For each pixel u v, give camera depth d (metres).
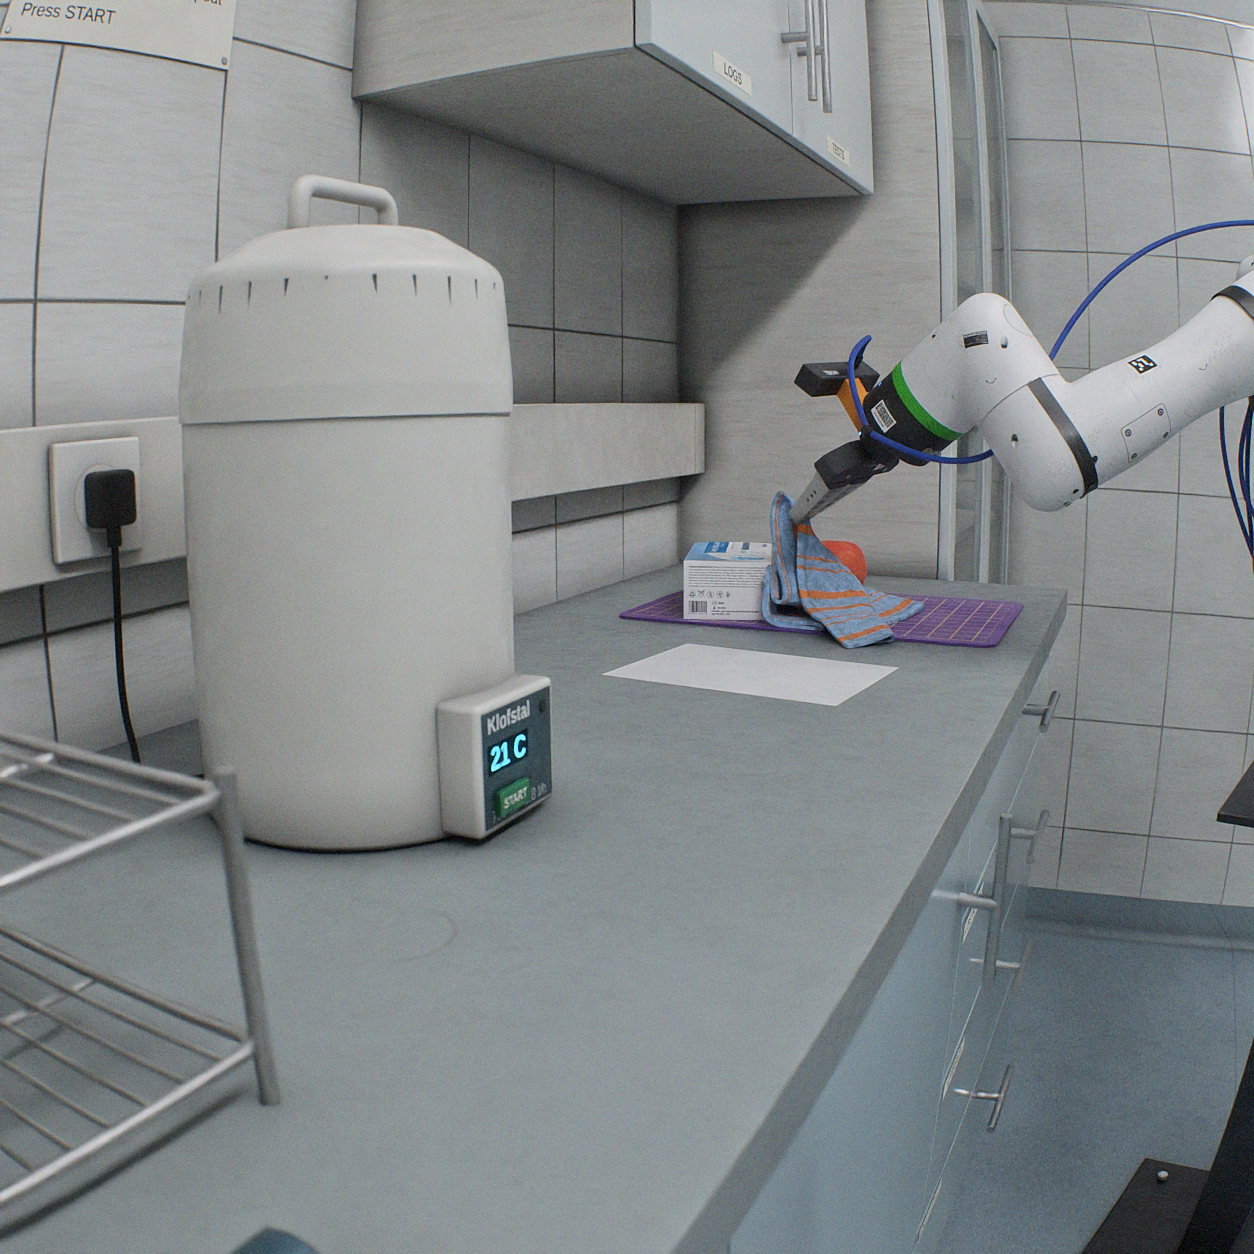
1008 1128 1.754
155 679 0.906
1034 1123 1.759
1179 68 2.050
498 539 0.701
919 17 1.562
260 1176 0.358
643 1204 0.355
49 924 0.543
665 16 0.935
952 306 1.639
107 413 0.833
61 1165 0.303
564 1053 0.453
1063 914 2.496
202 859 0.647
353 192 0.687
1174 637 2.298
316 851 0.666
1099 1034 2.028
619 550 1.685
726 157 1.393
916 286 1.652
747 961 0.534
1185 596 2.274
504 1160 0.379
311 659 0.639
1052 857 2.488
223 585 0.646
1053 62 2.175
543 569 1.488
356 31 1.034
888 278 1.667
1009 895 1.436
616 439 1.545
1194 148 2.082
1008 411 1.096
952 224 1.627
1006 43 2.209
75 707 0.828
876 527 1.743
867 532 1.750
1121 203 2.182
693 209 1.774
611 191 1.572
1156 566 2.292
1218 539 2.224
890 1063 0.762
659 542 1.812
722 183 1.571
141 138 0.816
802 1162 0.562
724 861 0.658
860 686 1.063
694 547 1.488
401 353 0.623
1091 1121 1.740
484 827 0.673
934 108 1.589
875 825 0.710
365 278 0.609
